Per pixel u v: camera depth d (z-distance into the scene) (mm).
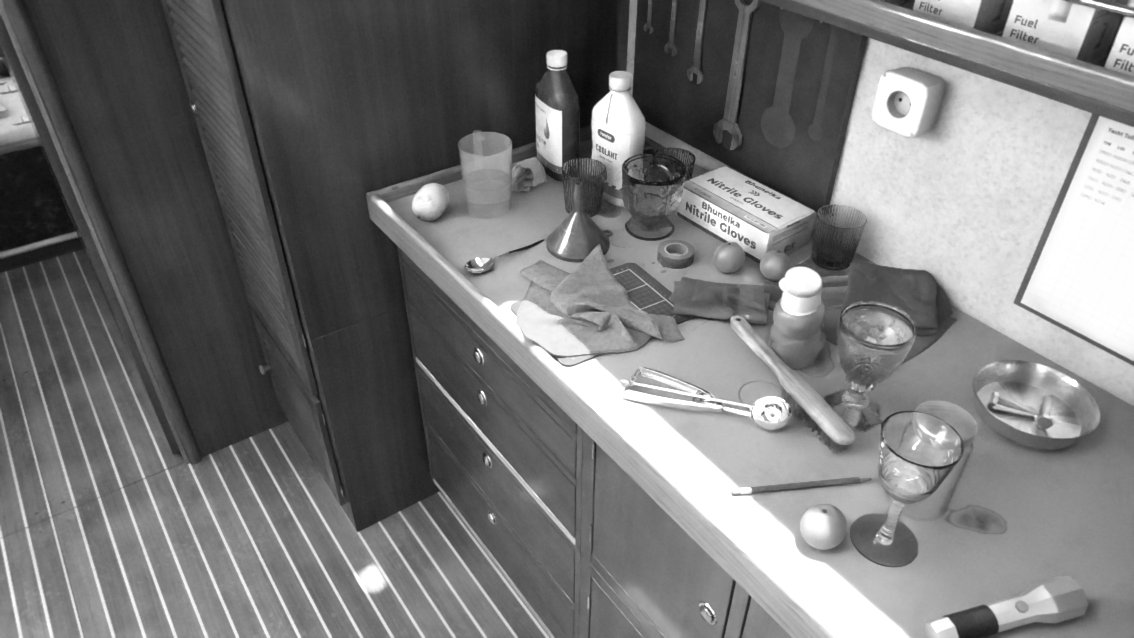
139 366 2010
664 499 1004
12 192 2779
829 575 901
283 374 1985
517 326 1212
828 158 1374
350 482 1905
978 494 991
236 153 1532
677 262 1366
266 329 1974
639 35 1658
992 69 929
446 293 1373
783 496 988
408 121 1516
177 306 1944
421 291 1591
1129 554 922
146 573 1915
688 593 1122
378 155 1515
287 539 1991
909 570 906
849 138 1344
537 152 1644
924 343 1216
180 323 1970
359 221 1563
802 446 1053
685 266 1375
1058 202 1096
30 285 2836
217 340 2051
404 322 1755
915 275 1295
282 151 1405
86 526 2022
